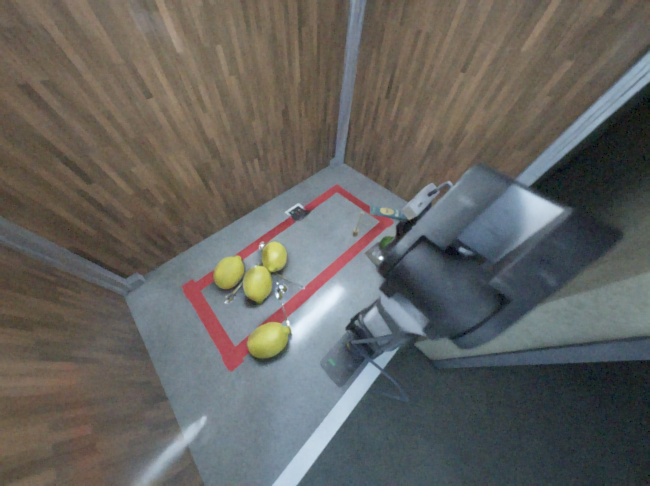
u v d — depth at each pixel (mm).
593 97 355
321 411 422
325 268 606
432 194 381
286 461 381
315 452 390
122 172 409
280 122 586
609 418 1102
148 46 332
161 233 546
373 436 1052
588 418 1101
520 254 137
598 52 329
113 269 518
